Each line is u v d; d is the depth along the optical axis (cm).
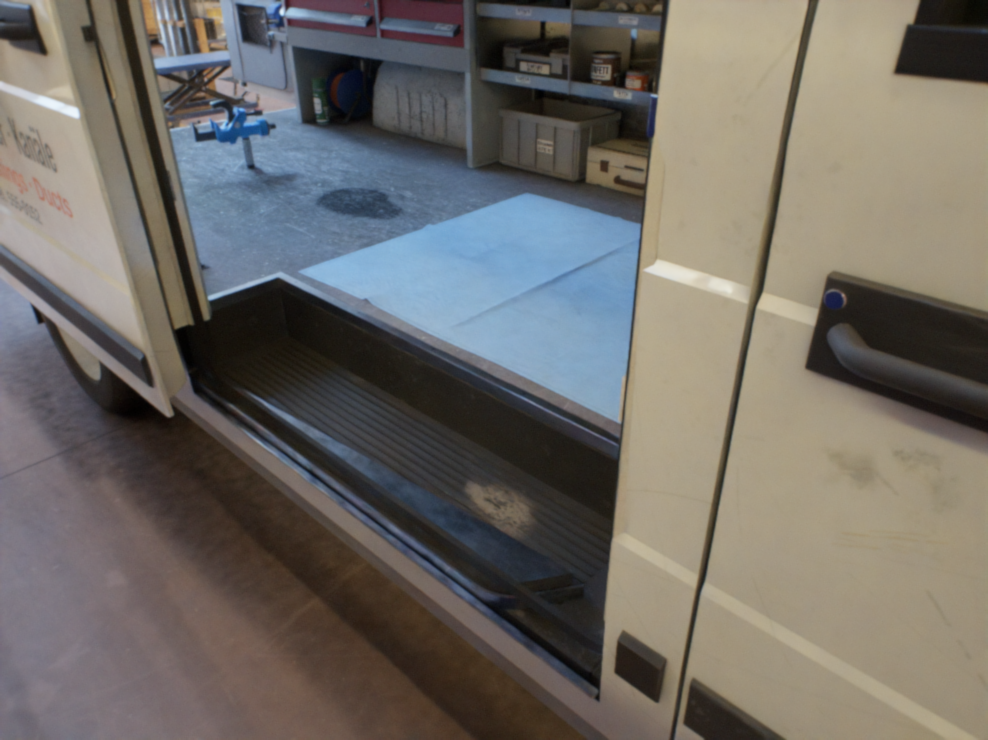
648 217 70.9
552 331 173.9
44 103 147.3
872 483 65.1
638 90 244.8
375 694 168.1
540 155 282.9
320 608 189.6
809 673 78.2
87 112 140.2
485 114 290.4
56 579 198.8
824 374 63.6
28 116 157.0
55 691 169.4
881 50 52.1
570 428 142.4
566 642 119.7
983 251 52.7
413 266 208.3
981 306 54.2
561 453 146.7
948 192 52.5
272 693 168.5
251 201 260.1
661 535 87.0
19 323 330.0
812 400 66.0
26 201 184.9
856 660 74.0
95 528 215.7
